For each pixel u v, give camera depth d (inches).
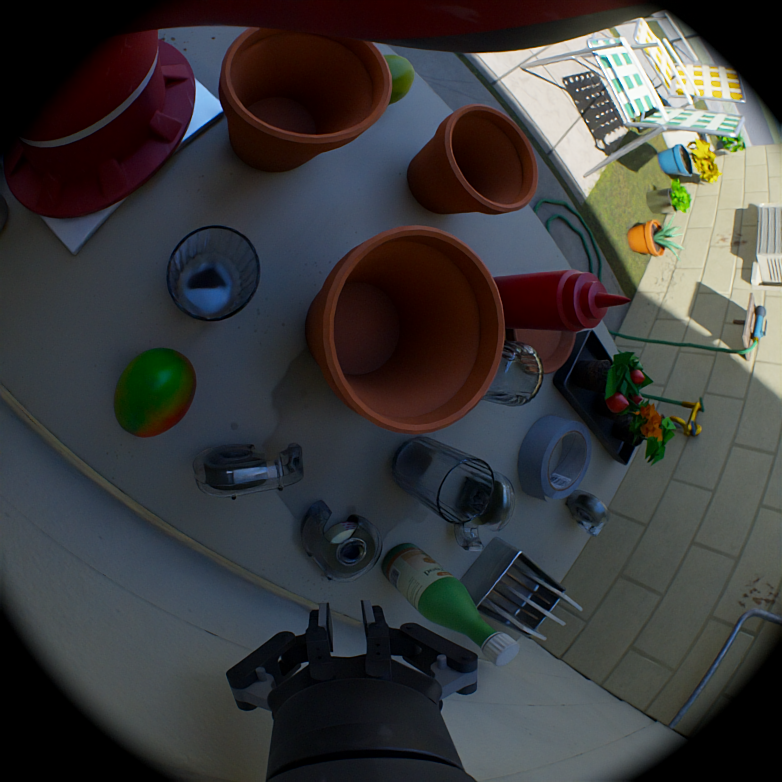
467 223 17.82
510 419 20.49
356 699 4.58
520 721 16.52
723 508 39.97
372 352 16.12
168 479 13.17
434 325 14.93
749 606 28.81
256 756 6.13
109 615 7.20
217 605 12.34
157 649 7.56
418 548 17.99
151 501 12.89
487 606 21.80
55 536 8.06
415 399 13.44
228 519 14.43
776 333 45.49
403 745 3.64
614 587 45.34
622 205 73.46
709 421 49.18
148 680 6.25
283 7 2.36
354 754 3.45
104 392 11.70
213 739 5.84
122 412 10.06
